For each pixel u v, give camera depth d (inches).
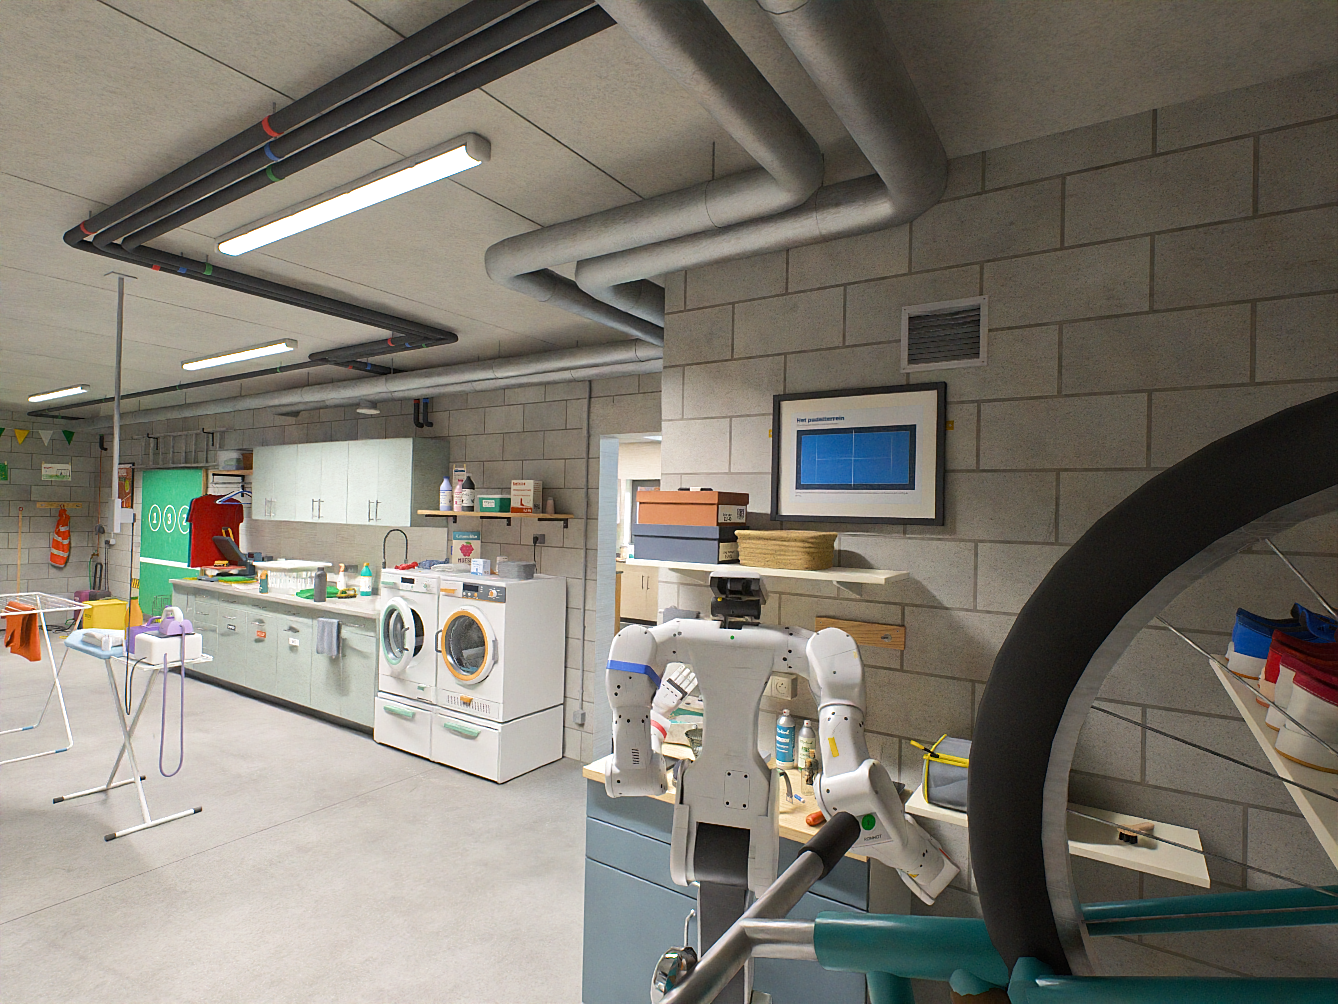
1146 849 62.09
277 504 239.41
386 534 226.71
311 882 119.47
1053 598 15.15
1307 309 63.00
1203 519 13.60
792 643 59.35
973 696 77.81
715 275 97.36
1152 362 69.32
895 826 49.11
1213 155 66.97
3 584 338.51
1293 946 62.66
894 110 55.17
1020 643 15.53
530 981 95.82
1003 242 77.05
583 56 63.64
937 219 80.99
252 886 117.80
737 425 94.97
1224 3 55.30
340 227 104.46
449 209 97.20
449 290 133.80
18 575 341.57
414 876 122.18
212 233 108.00
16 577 342.45
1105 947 70.50
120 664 272.48
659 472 414.52
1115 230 71.26
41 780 159.61
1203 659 66.62
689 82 51.83
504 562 177.57
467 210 97.39
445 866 125.81
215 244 109.39
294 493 233.52
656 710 73.60
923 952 16.57
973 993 15.91
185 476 303.15
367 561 232.14
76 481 361.52
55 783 158.13
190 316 157.30
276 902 113.26
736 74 52.65
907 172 63.72
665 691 75.38
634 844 82.46
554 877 122.94
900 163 62.08
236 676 232.60
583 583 179.25
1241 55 61.39
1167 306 68.73
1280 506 13.16
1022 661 15.36
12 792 152.80
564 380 171.92
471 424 205.38
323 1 57.44
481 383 186.42
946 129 74.21
